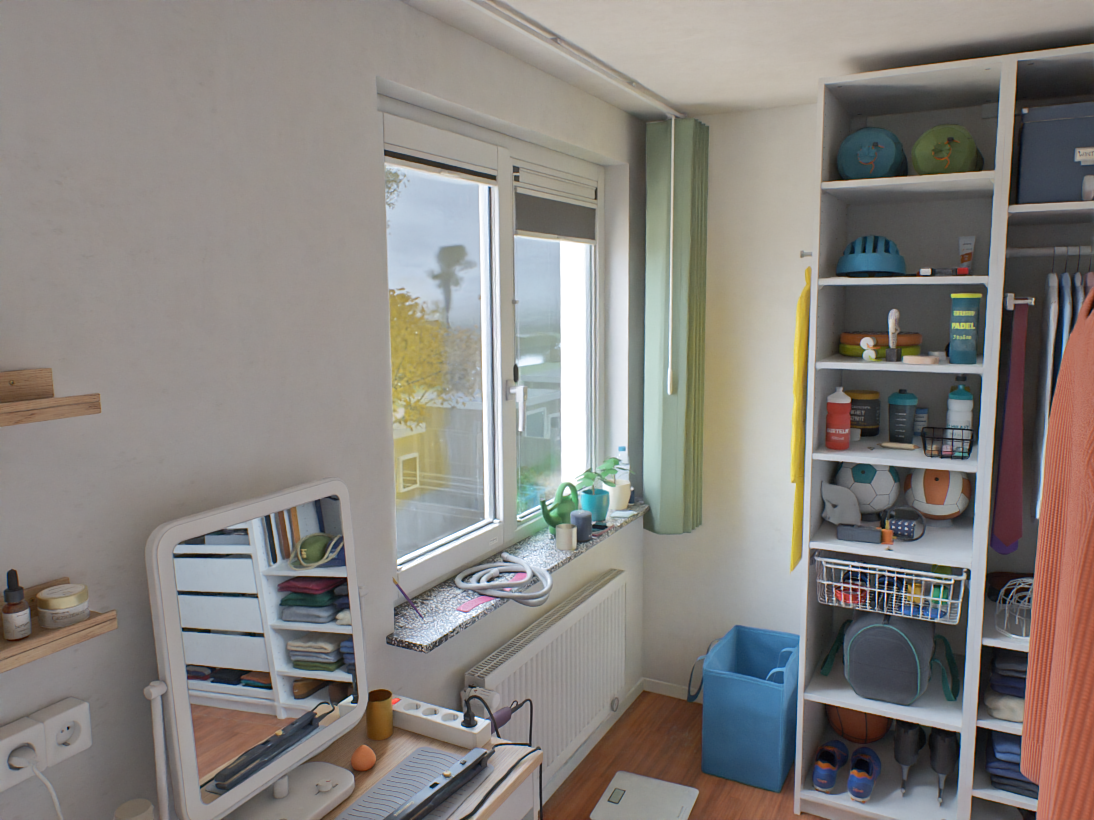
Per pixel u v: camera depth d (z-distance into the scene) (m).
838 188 2.489
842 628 2.981
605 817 2.702
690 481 3.195
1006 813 2.618
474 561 2.546
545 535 2.849
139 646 1.421
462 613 2.156
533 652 2.486
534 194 2.747
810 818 2.727
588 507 3.010
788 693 2.888
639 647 3.578
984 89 2.530
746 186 3.168
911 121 2.852
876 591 2.565
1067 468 1.034
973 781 2.527
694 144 3.040
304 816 1.508
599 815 2.713
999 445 2.840
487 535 2.569
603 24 2.121
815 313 2.534
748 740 2.891
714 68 2.544
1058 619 0.908
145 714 1.439
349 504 1.705
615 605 3.047
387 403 2.104
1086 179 0.882
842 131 2.777
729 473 3.332
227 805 1.424
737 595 3.375
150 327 1.407
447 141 2.273
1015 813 2.618
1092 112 2.169
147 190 1.389
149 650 1.439
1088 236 2.651
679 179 3.037
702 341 3.243
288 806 1.538
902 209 2.898
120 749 1.400
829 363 2.536
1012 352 2.378
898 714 2.560
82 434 1.311
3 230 1.190
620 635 3.101
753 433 3.266
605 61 2.458
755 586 3.335
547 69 2.541
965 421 2.673
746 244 3.193
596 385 3.294
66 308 1.277
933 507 2.734
